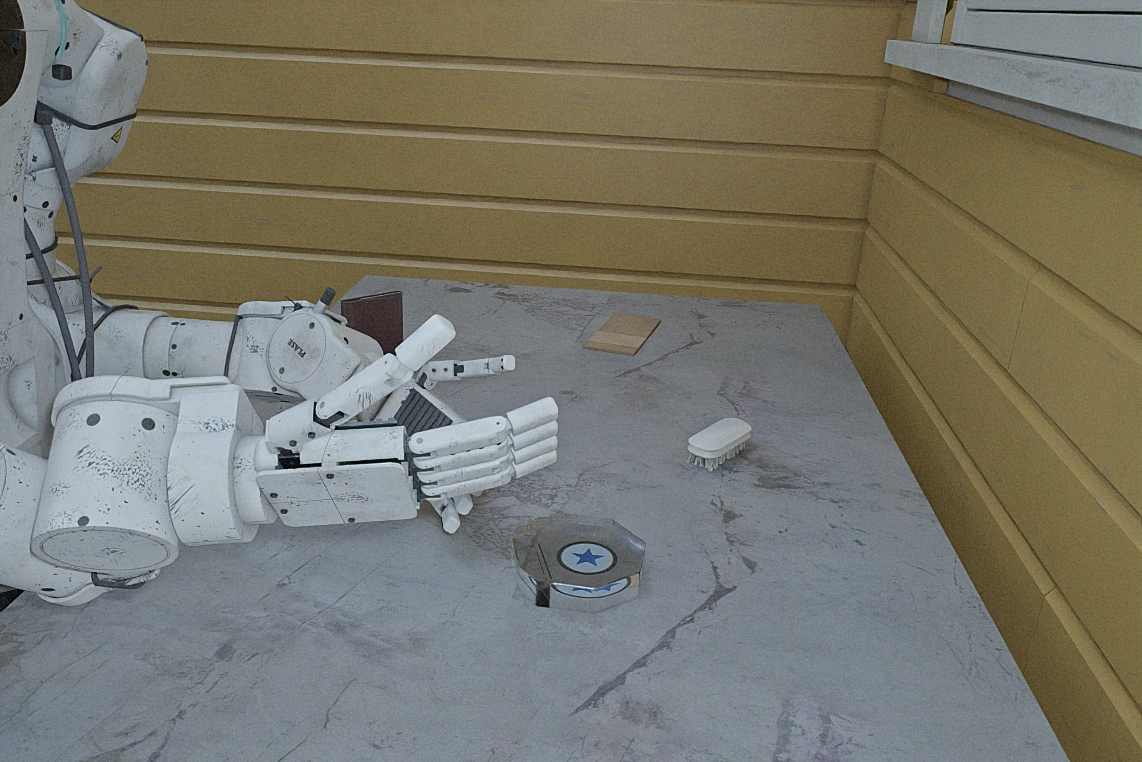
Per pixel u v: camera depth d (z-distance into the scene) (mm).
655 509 952
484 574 832
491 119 1811
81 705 661
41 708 657
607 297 1630
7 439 880
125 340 972
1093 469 857
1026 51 1100
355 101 1825
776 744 654
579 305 1580
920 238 1434
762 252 1852
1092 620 822
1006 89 980
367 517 583
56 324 959
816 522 941
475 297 1598
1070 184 931
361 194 1898
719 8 1700
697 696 696
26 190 958
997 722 684
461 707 675
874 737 664
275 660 714
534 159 1831
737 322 1530
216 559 836
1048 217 977
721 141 1784
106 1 1803
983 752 655
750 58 1725
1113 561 794
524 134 1823
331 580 814
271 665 709
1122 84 734
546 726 661
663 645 750
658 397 1224
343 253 1948
